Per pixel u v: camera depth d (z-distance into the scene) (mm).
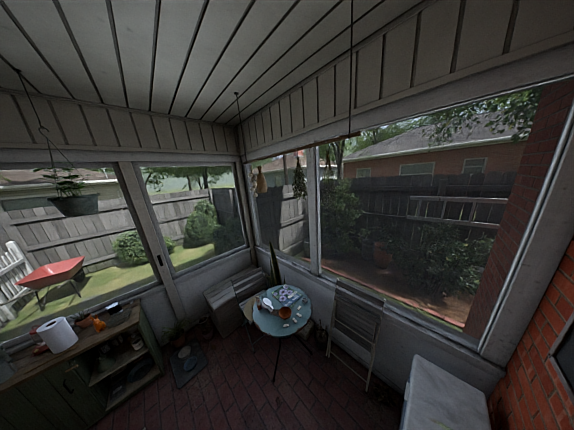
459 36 619
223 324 1843
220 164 2048
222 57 876
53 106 1067
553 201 568
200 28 697
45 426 1029
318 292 1715
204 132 1776
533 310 666
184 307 1964
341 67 960
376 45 811
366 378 1398
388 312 1167
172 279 1837
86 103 1163
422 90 730
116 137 1311
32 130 1024
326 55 927
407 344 1128
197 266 2031
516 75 558
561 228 569
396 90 802
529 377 616
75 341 1162
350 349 1576
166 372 1578
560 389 483
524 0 495
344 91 985
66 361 1067
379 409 1203
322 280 1591
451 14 613
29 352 1107
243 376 1497
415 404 737
